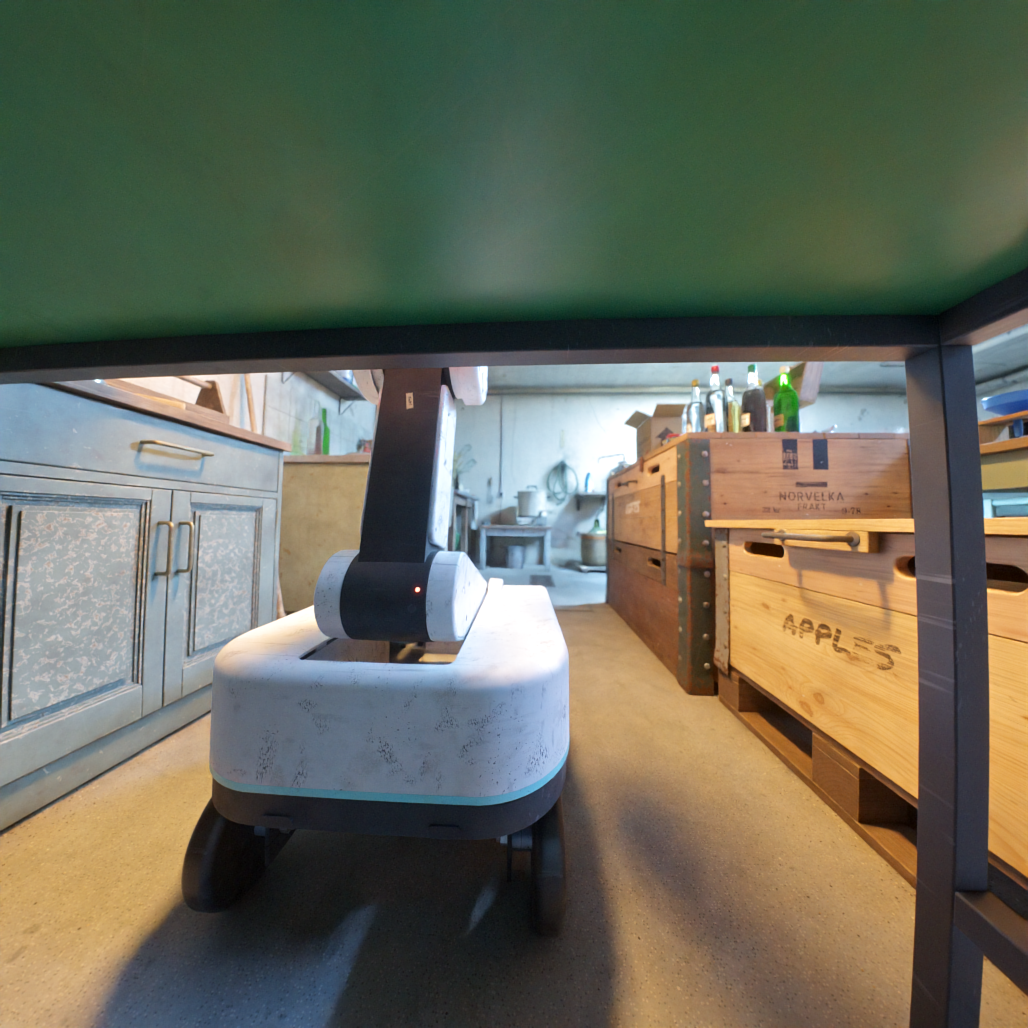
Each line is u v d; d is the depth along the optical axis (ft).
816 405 13.093
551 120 0.525
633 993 1.151
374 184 0.633
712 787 2.138
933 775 0.963
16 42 0.411
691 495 3.445
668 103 0.498
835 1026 1.041
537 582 9.463
